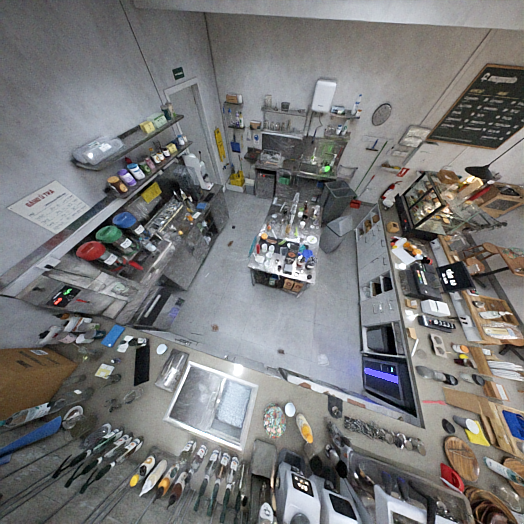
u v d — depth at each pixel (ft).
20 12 3.133
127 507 2.782
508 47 6.036
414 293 5.669
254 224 11.745
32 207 3.866
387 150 9.749
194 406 4.136
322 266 9.949
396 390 5.194
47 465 3.020
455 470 3.616
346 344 7.613
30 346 4.454
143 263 6.252
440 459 3.747
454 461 3.717
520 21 3.452
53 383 4.057
